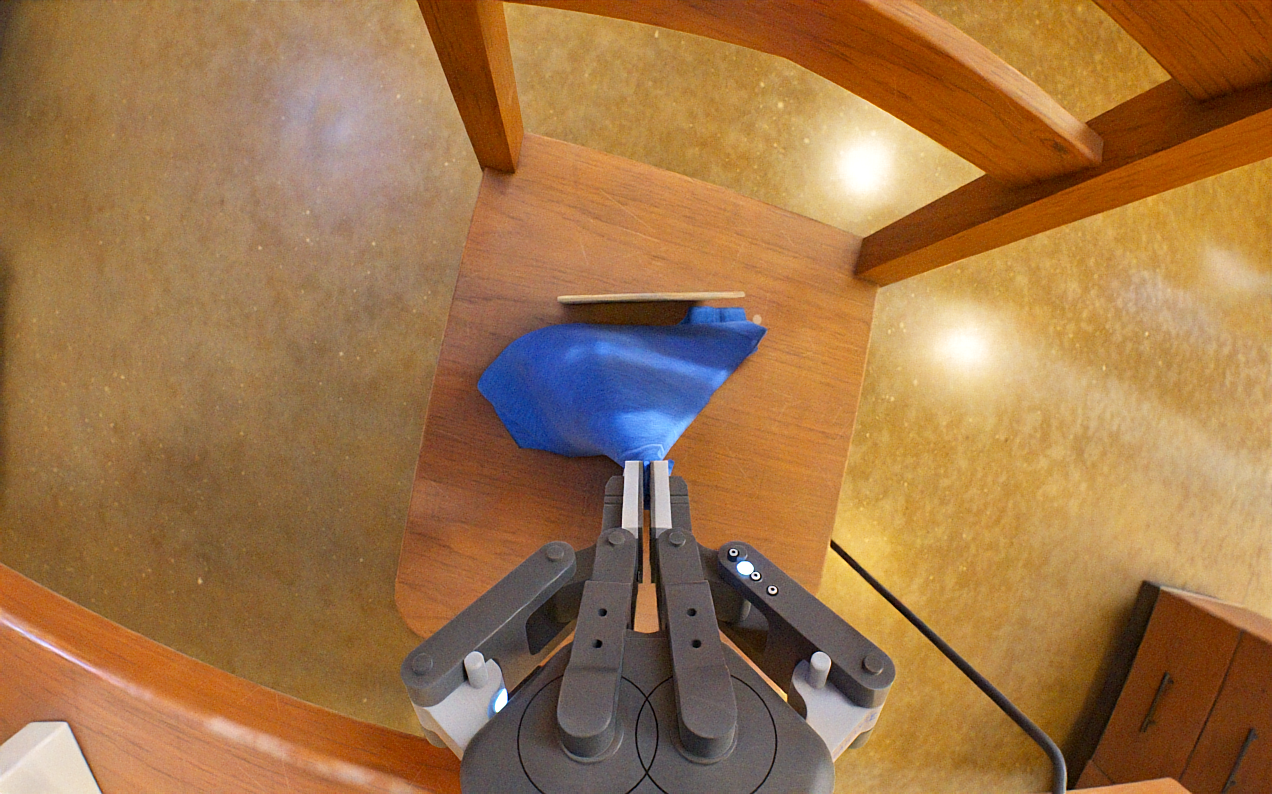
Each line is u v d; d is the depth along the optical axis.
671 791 0.097
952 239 0.334
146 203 0.789
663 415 0.239
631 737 0.108
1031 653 1.080
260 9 0.768
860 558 0.996
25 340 0.787
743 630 0.154
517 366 0.415
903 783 1.090
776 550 0.490
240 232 0.818
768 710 0.112
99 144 0.761
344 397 0.872
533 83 0.836
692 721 0.102
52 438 0.818
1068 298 0.973
